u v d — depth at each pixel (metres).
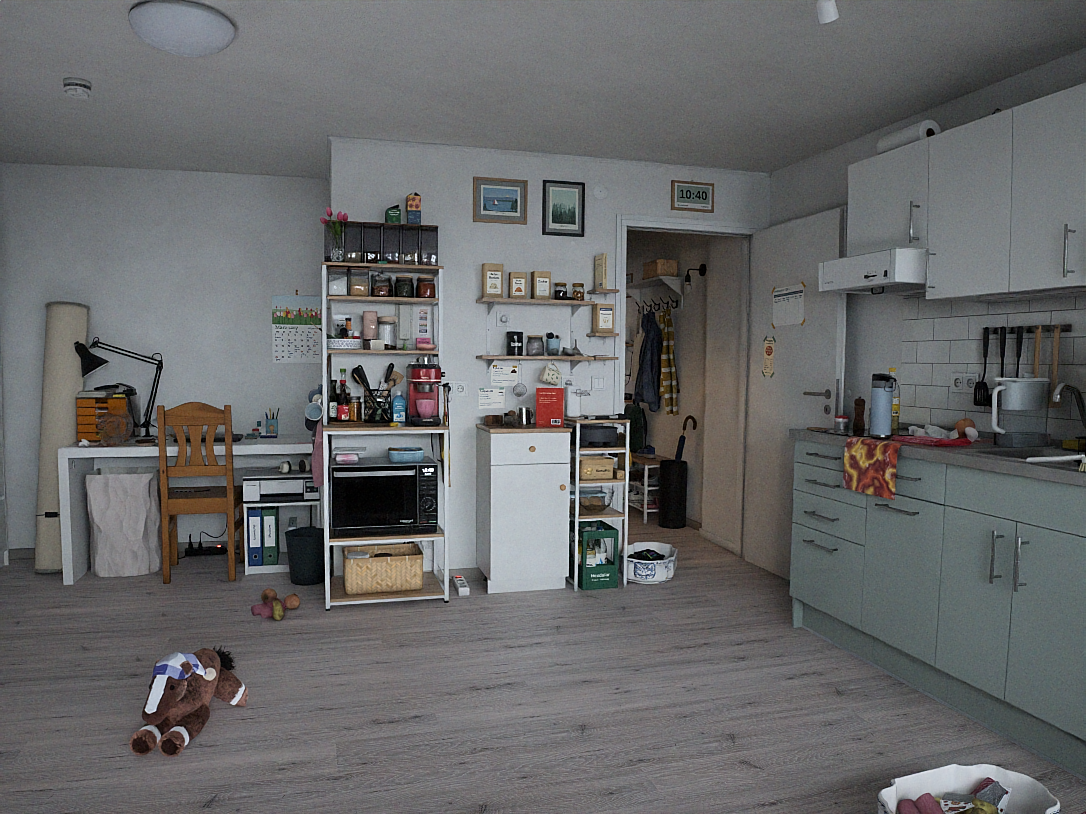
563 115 3.623
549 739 2.467
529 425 4.175
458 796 2.128
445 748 2.400
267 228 4.838
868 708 2.685
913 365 3.539
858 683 2.902
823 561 3.284
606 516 4.110
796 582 3.474
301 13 2.536
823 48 2.779
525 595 4.017
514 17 2.573
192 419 4.085
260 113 3.592
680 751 2.391
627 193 4.436
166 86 3.210
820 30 2.626
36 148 4.122
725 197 4.604
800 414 4.172
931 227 2.993
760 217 4.675
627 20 2.586
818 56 2.855
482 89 3.278
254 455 4.733
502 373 4.306
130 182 4.606
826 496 3.263
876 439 2.953
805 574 3.408
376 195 4.062
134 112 3.547
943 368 3.362
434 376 3.836
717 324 5.170
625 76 3.109
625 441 4.125
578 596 4.007
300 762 2.294
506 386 4.318
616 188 4.416
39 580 4.111
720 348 5.135
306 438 4.667
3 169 4.411
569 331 4.396
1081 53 2.684
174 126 3.776
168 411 4.045
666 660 3.141
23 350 4.506
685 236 5.780
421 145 4.099
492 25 2.638
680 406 5.894
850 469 3.038
